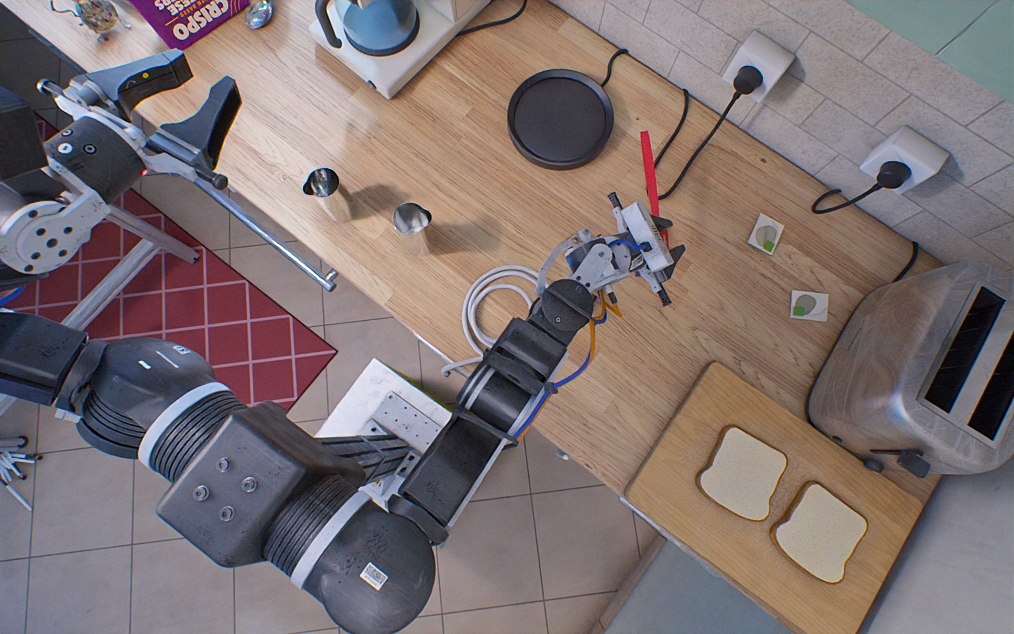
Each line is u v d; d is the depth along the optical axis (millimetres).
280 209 885
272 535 488
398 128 916
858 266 868
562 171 901
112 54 945
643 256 680
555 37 955
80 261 1809
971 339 671
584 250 664
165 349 564
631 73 940
